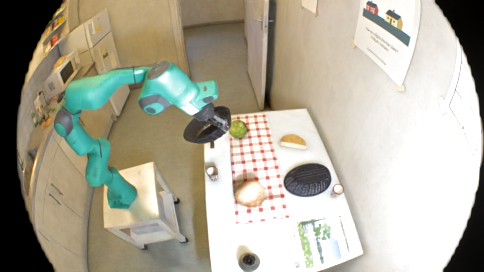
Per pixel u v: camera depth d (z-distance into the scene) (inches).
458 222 7.46
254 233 29.87
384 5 15.52
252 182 31.16
